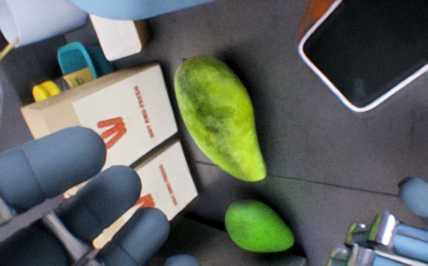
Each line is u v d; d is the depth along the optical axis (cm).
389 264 13.5
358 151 23.5
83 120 25.8
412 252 13.5
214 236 39.0
